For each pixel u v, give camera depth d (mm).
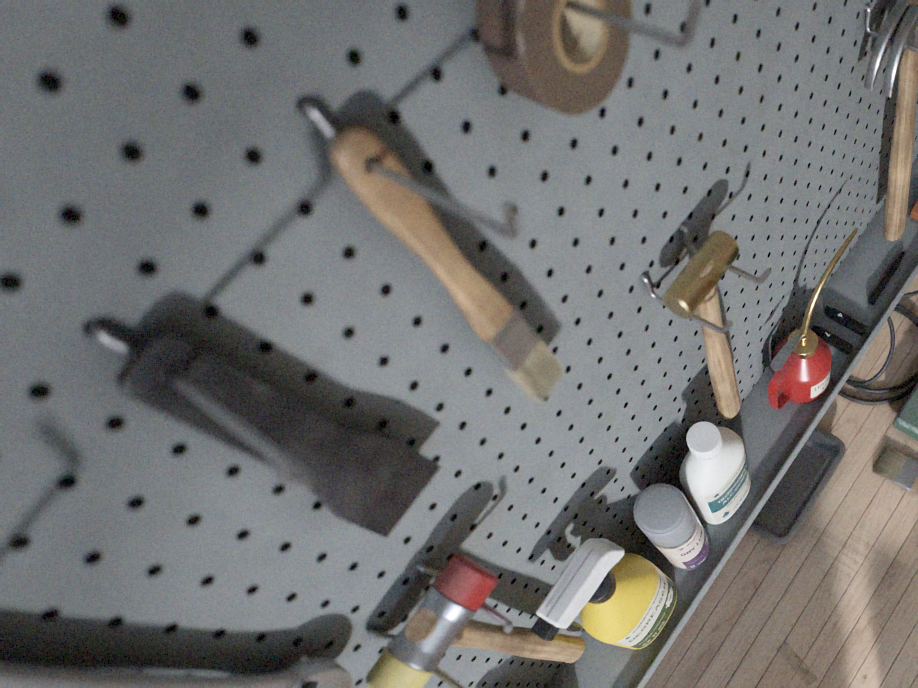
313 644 343
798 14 429
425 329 298
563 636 588
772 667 923
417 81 227
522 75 234
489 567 472
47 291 162
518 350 332
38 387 172
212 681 268
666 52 337
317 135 207
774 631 936
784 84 467
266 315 226
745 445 795
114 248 172
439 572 407
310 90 197
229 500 252
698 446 592
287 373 246
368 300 262
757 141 480
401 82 222
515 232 195
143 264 181
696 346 590
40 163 146
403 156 240
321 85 199
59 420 181
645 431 592
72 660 222
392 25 208
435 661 374
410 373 305
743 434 799
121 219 170
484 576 379
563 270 365
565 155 316
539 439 440
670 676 923
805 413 805
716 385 587
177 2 153
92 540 209
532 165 301
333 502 281
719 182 465
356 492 290
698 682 918
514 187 299
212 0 160
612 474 579
